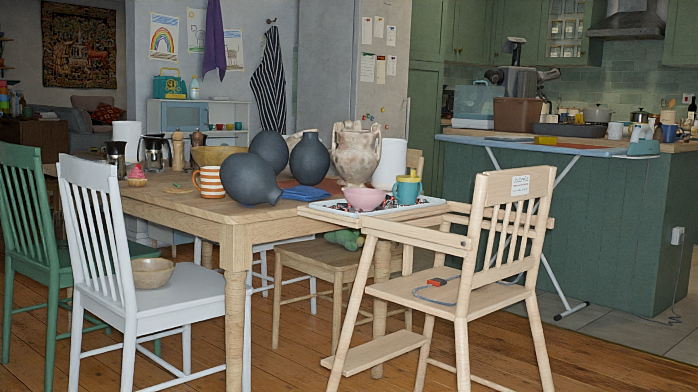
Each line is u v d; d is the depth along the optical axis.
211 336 2.861
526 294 1.794
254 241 1.957
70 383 2.105
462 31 6.122
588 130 3.510
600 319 3.294
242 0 4.641
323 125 4.917
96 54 10.264
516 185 1.616
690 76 5.540
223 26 4.554
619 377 2.599
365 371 2.560
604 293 3.499
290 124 5.134
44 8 9.600
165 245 4.434
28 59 9.558
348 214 1.763
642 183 3.312
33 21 9.537
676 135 3.502
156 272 1.999
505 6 6.350
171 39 4.272
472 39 6.262
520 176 1.624
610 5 5.962
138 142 2.781
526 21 6.209
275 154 2.334
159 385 1.920
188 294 2.002
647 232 3.315
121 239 1.761
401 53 4.959
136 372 2.470
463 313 1.564
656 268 3.299
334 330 2.436
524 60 6.249
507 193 1.589
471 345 2.876
